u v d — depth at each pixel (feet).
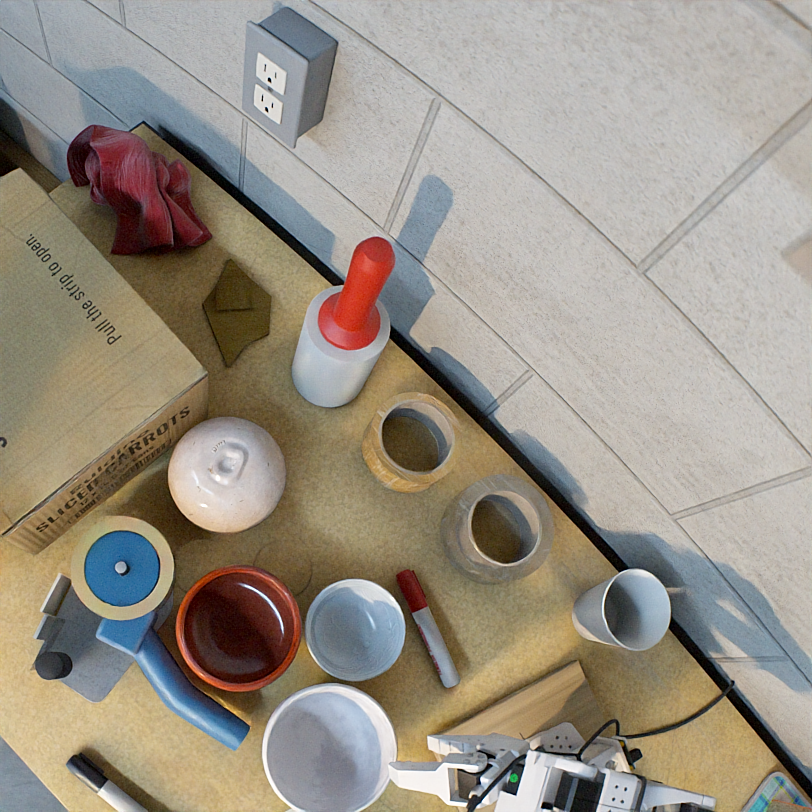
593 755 2.131
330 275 2.807
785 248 1.190
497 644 2.455
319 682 2.432
